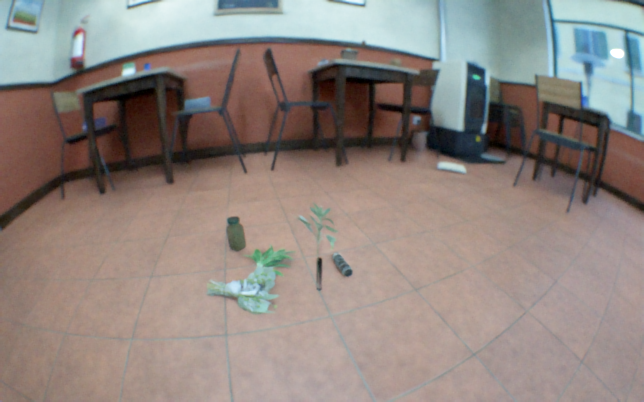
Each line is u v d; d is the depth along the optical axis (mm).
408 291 608
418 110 2035
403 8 2022
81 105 1437
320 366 413
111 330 406
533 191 1343
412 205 1131
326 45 2001
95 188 1390
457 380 343
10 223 748
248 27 1738
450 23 2223
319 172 1617
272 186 1368
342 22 1945
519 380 292
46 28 796
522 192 1318
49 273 508
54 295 430
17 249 551
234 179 1492
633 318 215
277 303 578
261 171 1646
